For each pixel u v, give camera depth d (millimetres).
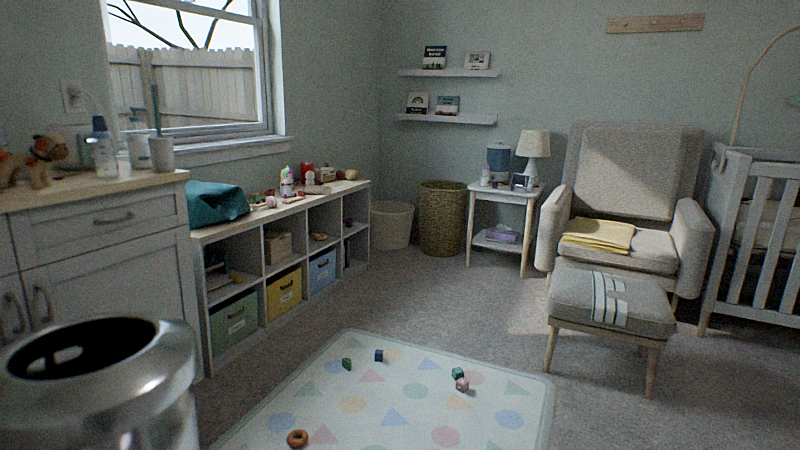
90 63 1667
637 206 2754
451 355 2108
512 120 3254
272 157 2601
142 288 1475
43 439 817
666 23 2727
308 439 1587
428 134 3554
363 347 2149
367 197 2929
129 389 888
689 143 2709
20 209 1125
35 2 1499
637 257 2296
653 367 1837
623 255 2322
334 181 2841
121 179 1371
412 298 2684
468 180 3504
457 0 3220
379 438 1600
